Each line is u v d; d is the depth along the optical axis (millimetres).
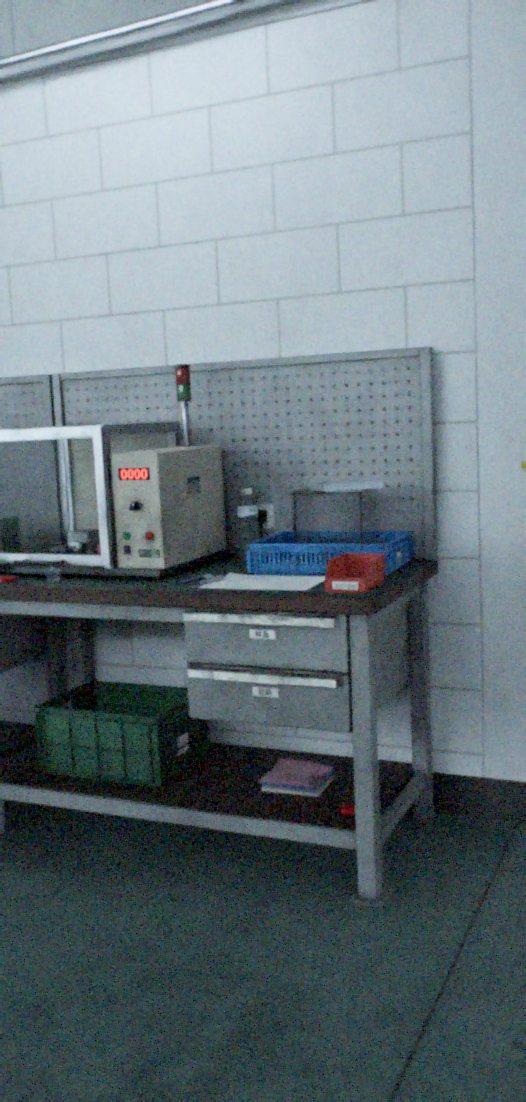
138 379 3254
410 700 2969
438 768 3053
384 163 2864
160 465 2756
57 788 2959
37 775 3077
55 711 3037
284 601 2489
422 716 2959
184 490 2882
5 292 3461
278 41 2942
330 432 3009
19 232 3404
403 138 2832
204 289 3151
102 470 2790
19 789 2984
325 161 2934
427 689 2955
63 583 2809
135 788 2930
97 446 2786
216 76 3036
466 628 2956
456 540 2931
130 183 3205
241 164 3042
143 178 3184
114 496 2816
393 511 2962
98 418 3338
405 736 3083
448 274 2834
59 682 3497
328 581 2476
